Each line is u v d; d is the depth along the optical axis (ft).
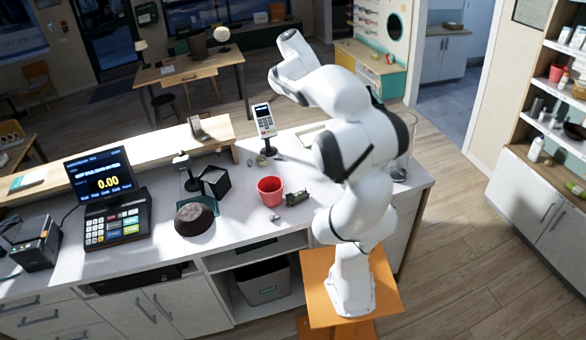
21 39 14.114
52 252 3.541
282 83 2.828
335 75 2.228
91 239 3.753
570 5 4.600
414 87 11.437
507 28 6.457
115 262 3.590
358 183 2.174
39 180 4.106
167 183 4.744
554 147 6.006
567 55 5.165
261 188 4.233
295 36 3.019
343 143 2.054
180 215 3.972
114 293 3.926
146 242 3.844
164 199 4.466
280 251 4.532
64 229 4.047
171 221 4.120
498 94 7.417
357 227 2.553
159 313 4.486
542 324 5.019
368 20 12.120
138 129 12.113
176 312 4.595
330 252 4.049
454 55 12.439
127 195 4.241
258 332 5.691
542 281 5.729
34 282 3.307
